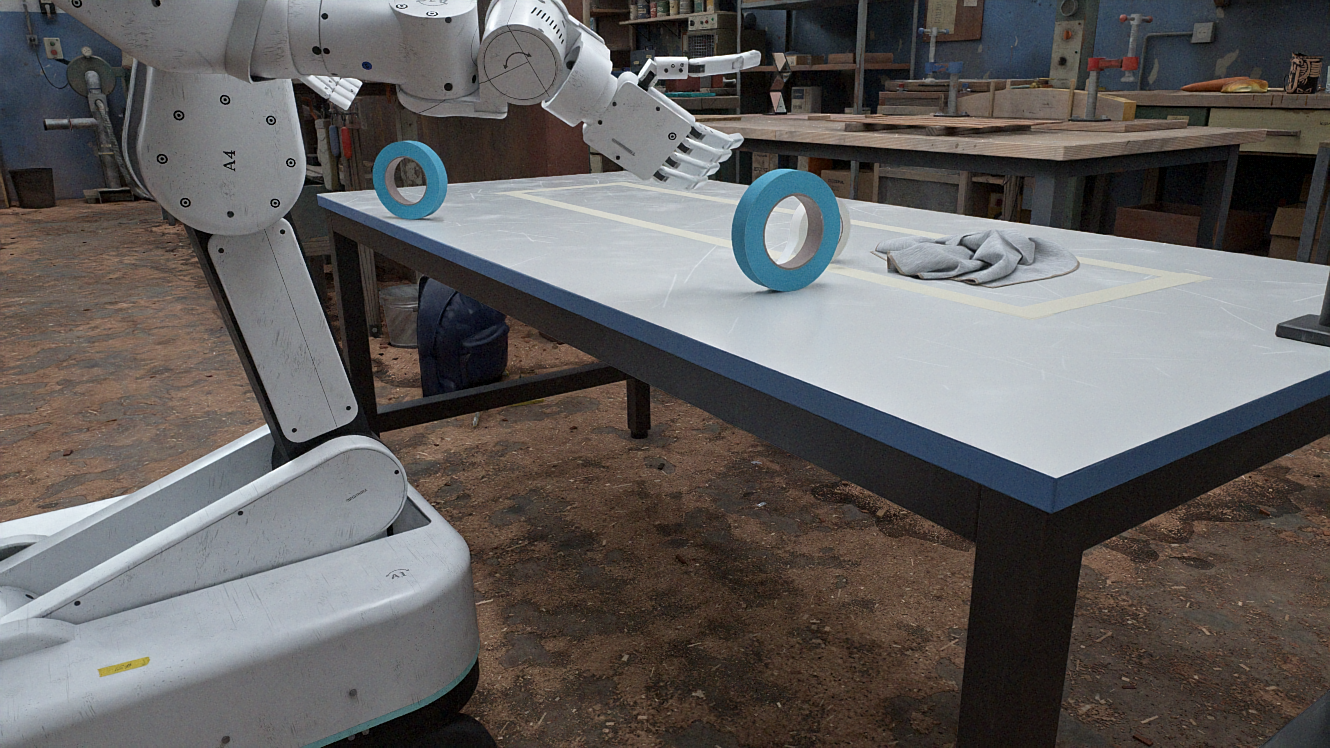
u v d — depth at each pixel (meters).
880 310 0.897
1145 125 2.112
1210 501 2.059
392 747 1.057
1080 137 1.936
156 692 0.889
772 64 6.600
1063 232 1.324
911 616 1.639
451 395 2.144
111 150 7.530
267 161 0.963
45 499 2.148
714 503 2.084
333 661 0.986
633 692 1.445
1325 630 1.582
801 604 1.681
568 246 1.263
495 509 2.069
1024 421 0.605
